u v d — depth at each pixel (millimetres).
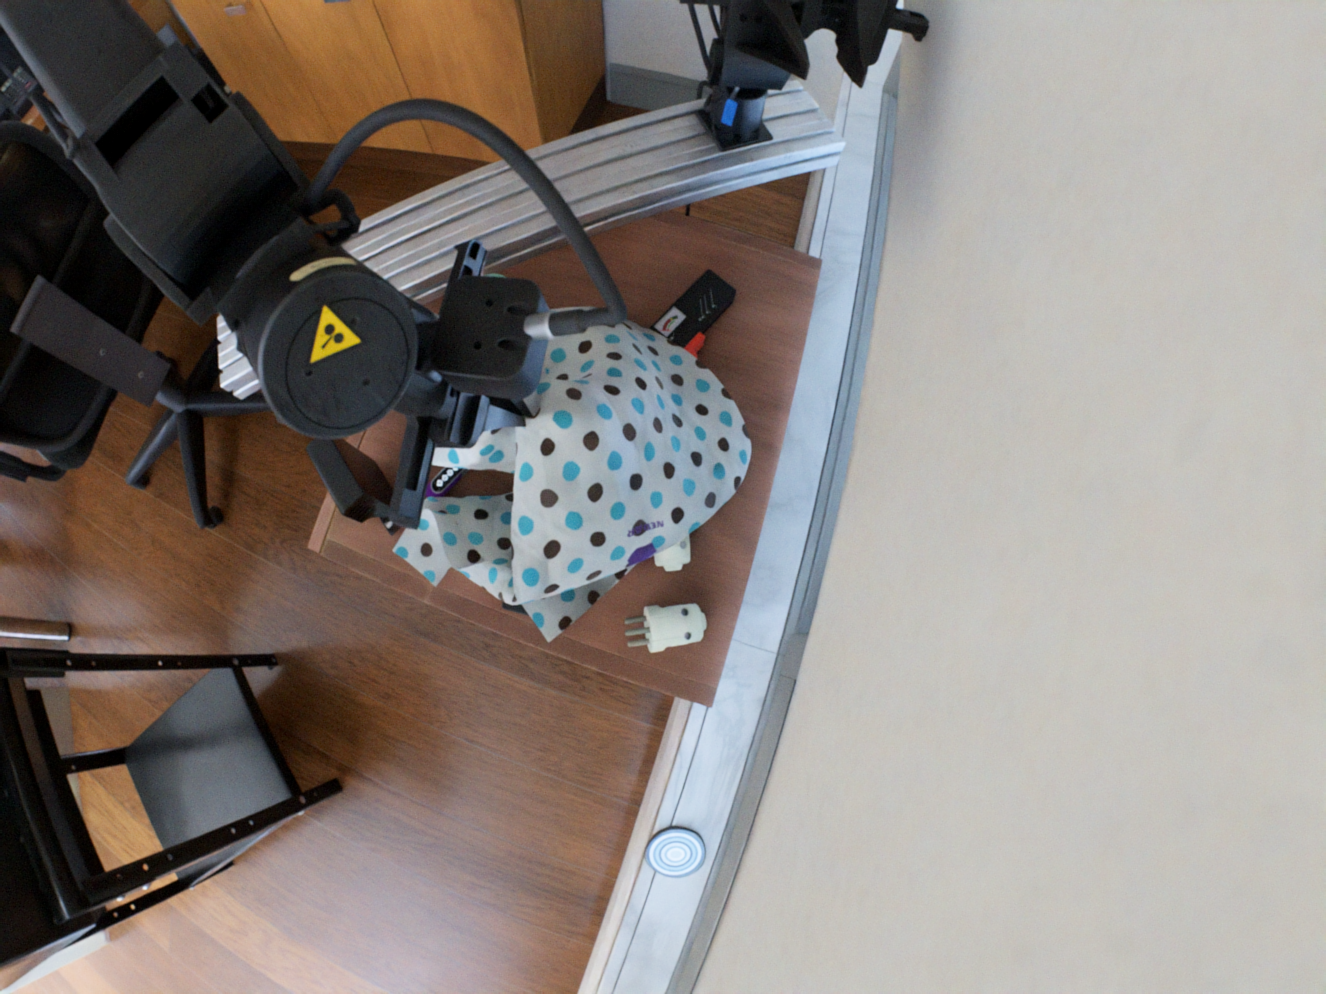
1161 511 79
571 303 552
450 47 899
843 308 862
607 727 1064
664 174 553
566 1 942
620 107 1428
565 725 1064
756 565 769
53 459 682
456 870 989
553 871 994
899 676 176
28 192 421
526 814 1021
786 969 165
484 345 224
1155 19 80
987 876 94
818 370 836
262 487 1169
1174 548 73
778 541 776
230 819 841
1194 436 73
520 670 1088
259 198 171
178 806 838
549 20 915
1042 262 141
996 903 87
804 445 808
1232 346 64
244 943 913
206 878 876
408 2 797
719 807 694
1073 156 125
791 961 165
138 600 1098
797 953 163
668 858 667
